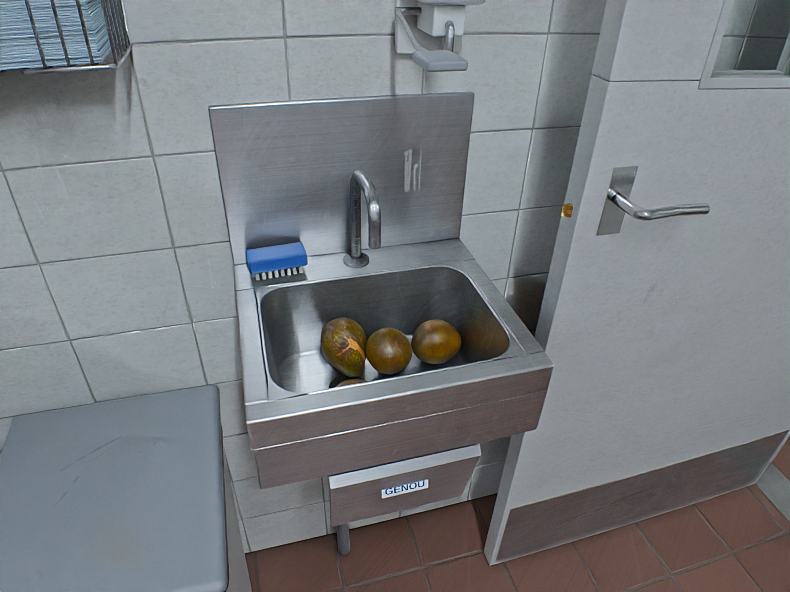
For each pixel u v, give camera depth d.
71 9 0.543
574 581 1.343
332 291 0.874
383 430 0.690
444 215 0.945
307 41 0.737
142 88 0.711
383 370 0.834
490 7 0.778
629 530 1.462
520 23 0.804
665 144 0.759
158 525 0.748
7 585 0.665
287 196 0.844
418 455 0.741
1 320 0.837
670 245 0.879
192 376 1.008
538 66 0.851
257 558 1.373
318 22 0.727
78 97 0.694
